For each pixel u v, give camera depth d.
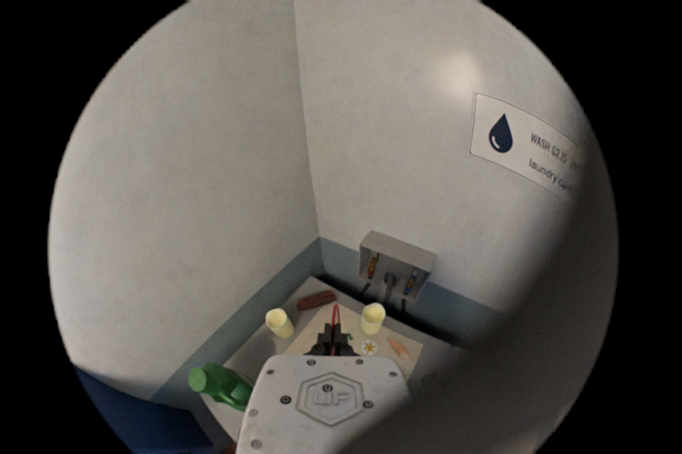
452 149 0.288
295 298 0.700
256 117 0.334
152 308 0.250
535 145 0.135
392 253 0.496
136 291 0.208
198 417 0.382
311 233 0.736
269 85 0.305
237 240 0.445
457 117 0.233
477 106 0.185
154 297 0.255
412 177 0.396
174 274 0.300
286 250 0.641
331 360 0.106
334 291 0.717
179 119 0.185
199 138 0.247
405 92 0.263
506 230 0.291
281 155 0.459
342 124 0.410
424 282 0.465
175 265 0.299
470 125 0.226
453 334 0.622
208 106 0.222
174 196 0.253
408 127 0.320
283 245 0.618
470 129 0.230
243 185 0.399
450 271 0.478
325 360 0.106
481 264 0.389
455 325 0.585
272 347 0.538
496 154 0.220
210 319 0.425
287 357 0.107
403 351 0.489
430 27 0.103
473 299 0.465
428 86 0.223
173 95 0.141
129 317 0.186
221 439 0.533
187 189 0.275
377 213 0.536
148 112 0.117
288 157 0.483
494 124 0.184
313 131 0.475
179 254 0.303
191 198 0.291
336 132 0.437
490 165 0.246
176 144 0.209
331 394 0.076
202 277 0.376
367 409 0.063
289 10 0.146
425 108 0.265
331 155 0.500
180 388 0.319
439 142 0.298
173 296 0.305
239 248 0.460
